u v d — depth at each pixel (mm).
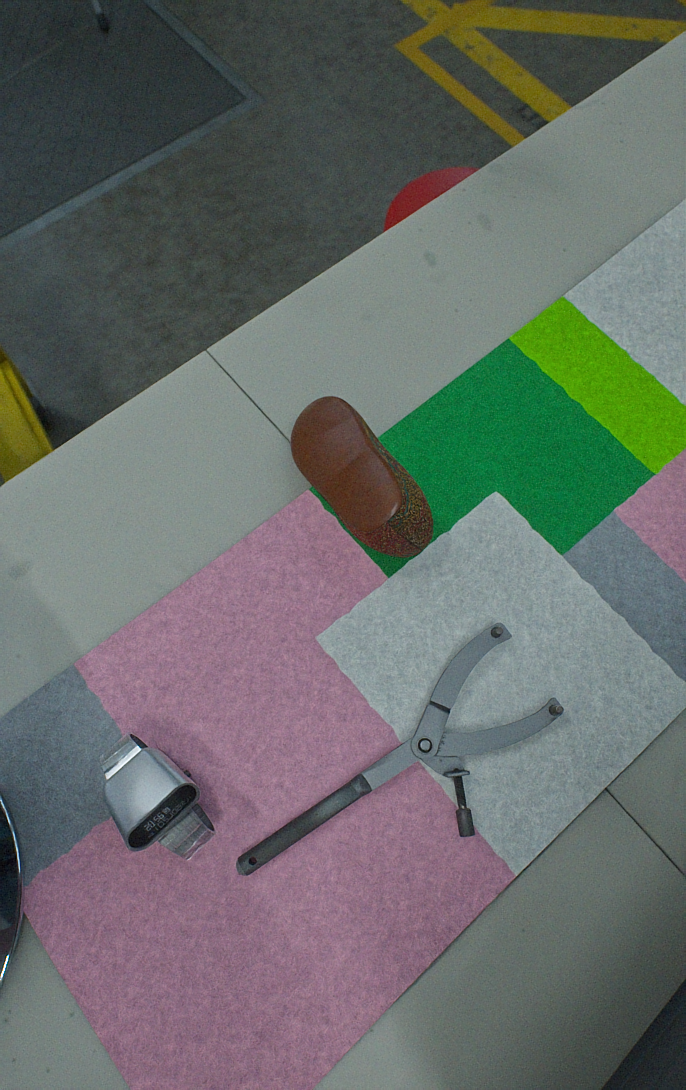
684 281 468
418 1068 321
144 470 416
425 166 1495
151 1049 318
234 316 1356
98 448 420
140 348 1327
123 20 1618
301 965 330
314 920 337
